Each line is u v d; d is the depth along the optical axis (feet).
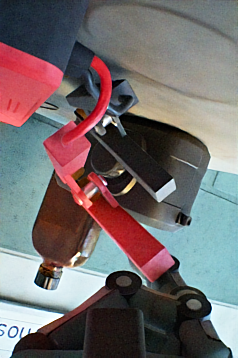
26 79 0.355
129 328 0.299
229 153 1.002
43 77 0.344
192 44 0.423
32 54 0.336
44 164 2.054
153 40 0.454
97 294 0.468
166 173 0.761
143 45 0.482
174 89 0.619
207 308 0.456
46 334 0.402
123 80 0.601
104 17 0.438
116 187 0.941
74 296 2.295
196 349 0.410
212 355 0.400
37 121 1.990
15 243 2.072
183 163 0.922
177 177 0.923
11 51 0.329
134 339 0.289
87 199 0.664
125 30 0.455
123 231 0.637
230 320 2.910
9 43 0.327
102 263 2.330
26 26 0.330
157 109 0.815
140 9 0.385
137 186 0.930
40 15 0.333
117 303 0.457
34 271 2.153
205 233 2.624
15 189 2.014
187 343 0.426
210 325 0.446
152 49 0.484
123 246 0.612
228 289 2.830
